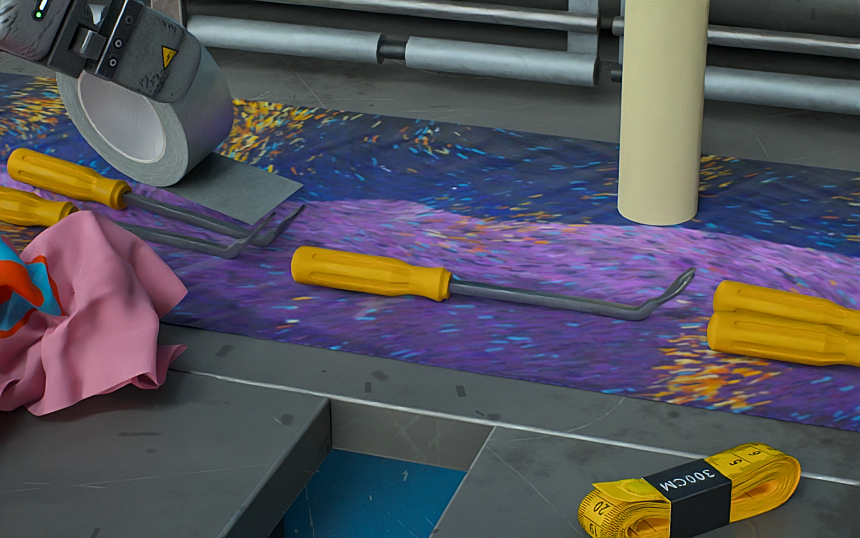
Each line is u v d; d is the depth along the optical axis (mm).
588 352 874
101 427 819
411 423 834
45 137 1135
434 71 1236
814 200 1032
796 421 814
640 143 986
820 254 968
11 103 1189
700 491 727
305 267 926
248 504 764
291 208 1029
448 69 1178
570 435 809
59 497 768
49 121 1159
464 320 906
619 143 1113
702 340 884
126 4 861
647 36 958
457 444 830
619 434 808
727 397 834
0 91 1210
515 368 861
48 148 1118
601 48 1285
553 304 908
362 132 1135
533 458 791
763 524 743
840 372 854
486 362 867
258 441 807
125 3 861
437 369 863
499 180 1064
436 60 1176
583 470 782
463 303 923
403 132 1134
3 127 1151
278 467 791
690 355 870
